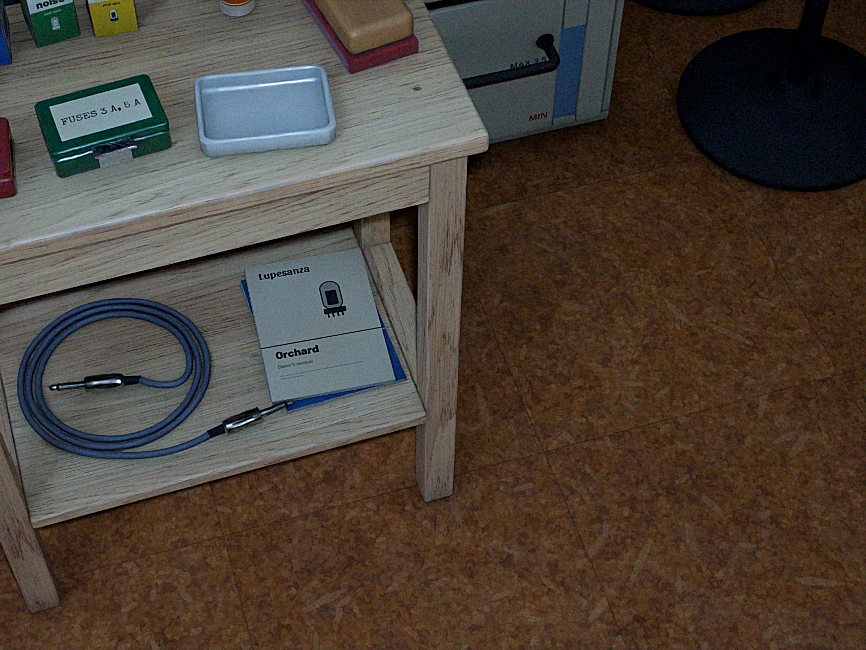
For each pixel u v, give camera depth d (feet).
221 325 4.364
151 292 4.435
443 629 4.331
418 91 3.453
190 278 4.468
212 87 3.420
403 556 4.472
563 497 4.600
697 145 5.475
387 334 4.334
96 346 4.314
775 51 5.688
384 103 3.429
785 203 5.335
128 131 3.258
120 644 4.293
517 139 5.511
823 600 4.399
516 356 4.919
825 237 5.241
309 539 4.503
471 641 4.309
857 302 5.068
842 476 4.655
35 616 4.343
